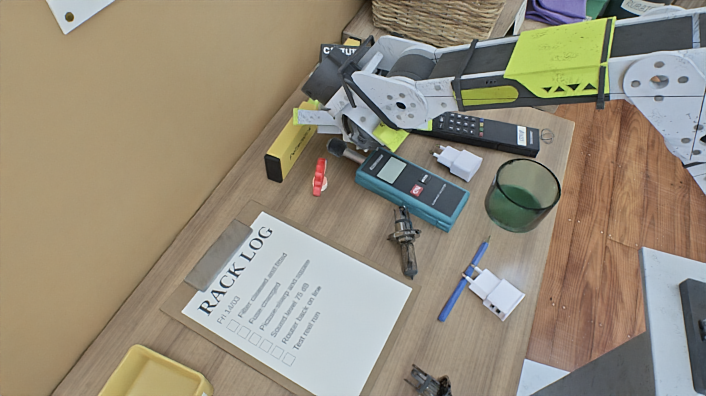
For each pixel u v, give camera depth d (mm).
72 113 356
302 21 677
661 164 1829
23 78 307
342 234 581
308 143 671
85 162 388
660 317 539
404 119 440
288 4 618
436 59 442
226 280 530
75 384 459
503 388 477
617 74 319
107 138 401
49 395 455
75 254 417
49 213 372
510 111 733
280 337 493
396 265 558
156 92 439
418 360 491
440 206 581
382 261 560
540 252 578
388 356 492
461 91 386
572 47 344
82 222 411
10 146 317
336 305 518
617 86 326
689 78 295
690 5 2263
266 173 634
